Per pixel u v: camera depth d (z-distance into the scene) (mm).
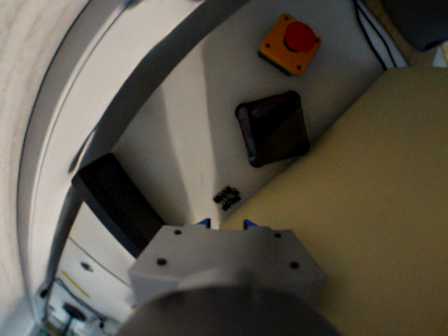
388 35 221
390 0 162
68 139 169
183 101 283
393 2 159
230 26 240
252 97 282
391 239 103
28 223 168
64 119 137
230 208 352
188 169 324
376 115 208
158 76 377
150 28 148
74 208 493
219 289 58
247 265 108
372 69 253
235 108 288
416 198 102
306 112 289
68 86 112
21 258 215
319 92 276
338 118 291
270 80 271
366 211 141
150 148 310
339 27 230
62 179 215
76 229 385
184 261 109
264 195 310
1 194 112
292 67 219
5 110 76
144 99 421
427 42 167
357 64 253
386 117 188
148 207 331
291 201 244
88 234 388
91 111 179
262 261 113
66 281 504
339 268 125
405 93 175
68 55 100
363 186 162
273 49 211
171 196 343
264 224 253
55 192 213
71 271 467
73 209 488
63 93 112
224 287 60
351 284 106
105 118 308
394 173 136
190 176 329
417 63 224
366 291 92
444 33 110
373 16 211
